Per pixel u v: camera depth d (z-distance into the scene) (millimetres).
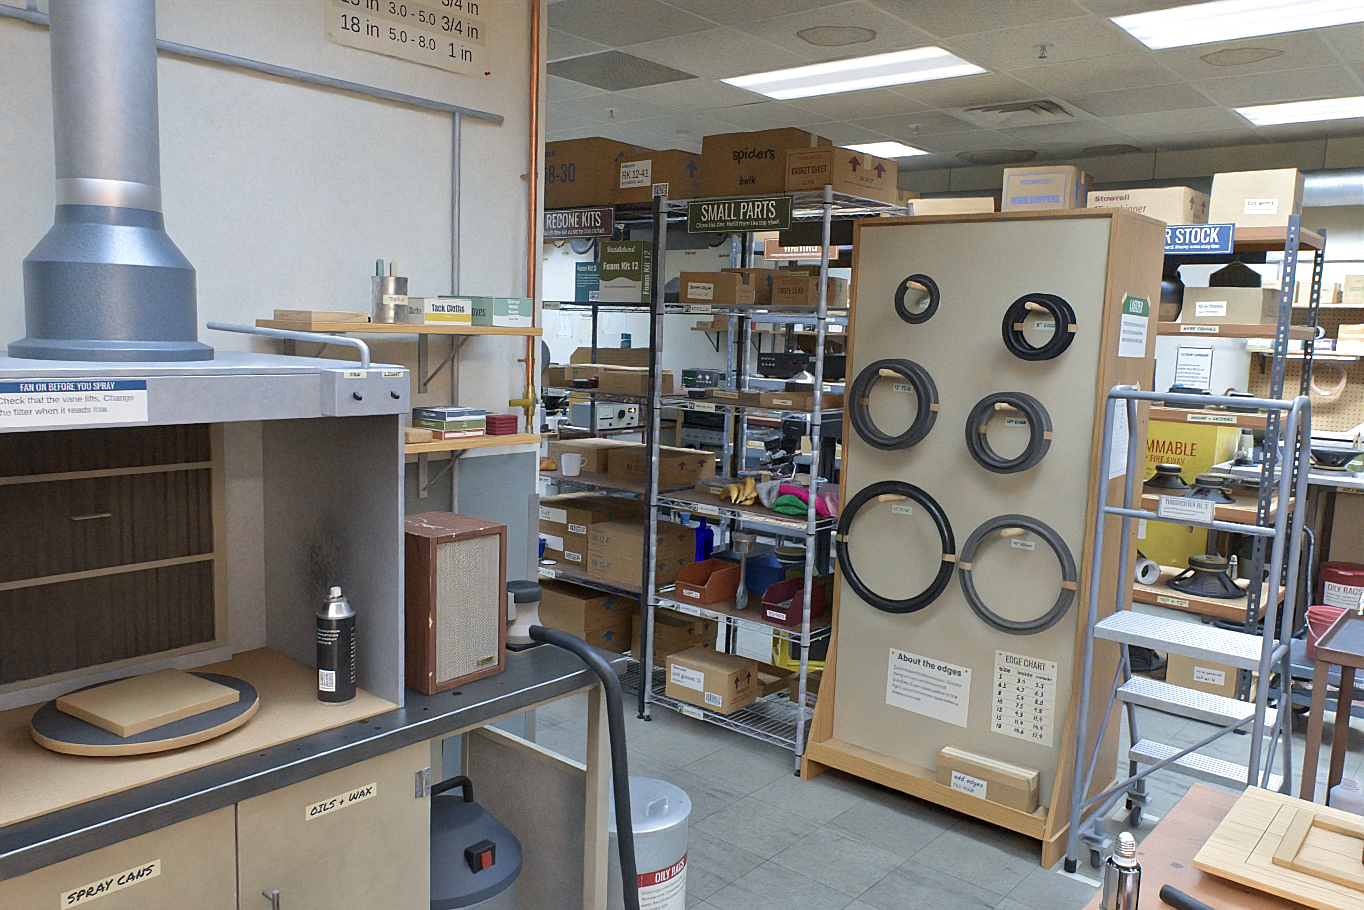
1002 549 3302
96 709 1672
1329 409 6004
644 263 4204
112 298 1610
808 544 3609
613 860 2438
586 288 4779
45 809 1438
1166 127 5741
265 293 2239
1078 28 3975
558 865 2474
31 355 1592
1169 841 1599
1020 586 3273
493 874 2166
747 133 3821
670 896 2497
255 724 1758
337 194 2342
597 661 2105
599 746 2212
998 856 3192
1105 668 3352
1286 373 6131
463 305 2381
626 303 4083
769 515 3722
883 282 3504
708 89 5224
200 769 1594
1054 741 3239
